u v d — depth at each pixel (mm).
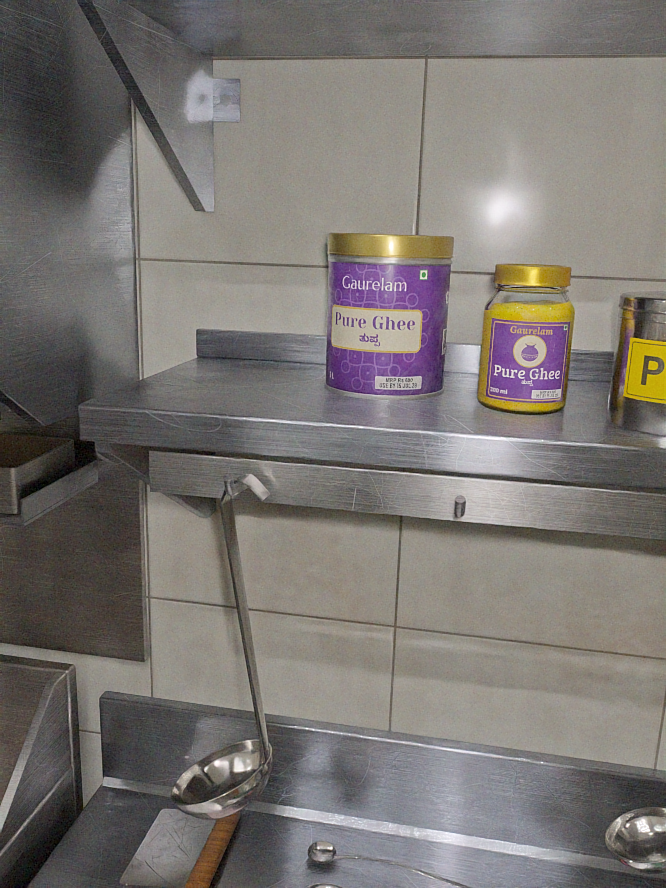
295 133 811
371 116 793
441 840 941
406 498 588
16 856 874
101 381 811
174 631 980
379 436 584
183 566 956
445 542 886
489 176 786
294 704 973
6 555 979
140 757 1004
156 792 1004
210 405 635
